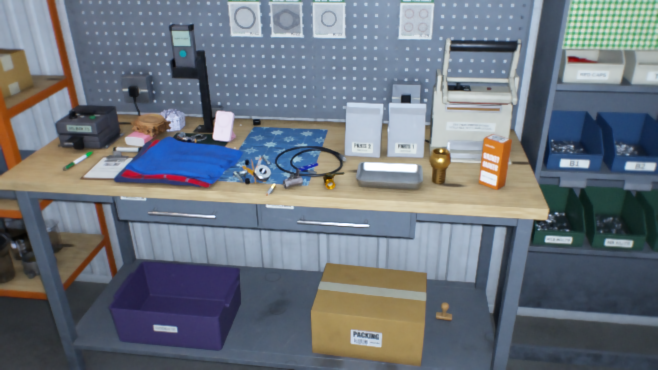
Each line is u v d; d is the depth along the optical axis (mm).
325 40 2025
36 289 2250
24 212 1876
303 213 1725
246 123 2191
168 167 1787
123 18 2092
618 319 2446
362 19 1972
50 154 1956
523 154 1892
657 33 1614
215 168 1765
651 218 1987
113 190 1742
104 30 2124
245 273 2523
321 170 1808
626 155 1819
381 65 2039
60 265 2395
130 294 2220
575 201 2078
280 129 2127
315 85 2109
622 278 2334
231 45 2133
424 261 2462
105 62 2184
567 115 2022
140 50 2141
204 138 2045
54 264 2007
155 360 2304
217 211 1766
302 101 2145
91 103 2276
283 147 1975
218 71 2137
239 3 1961
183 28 1815
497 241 2372
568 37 1653
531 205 1585
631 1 1586
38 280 2303
